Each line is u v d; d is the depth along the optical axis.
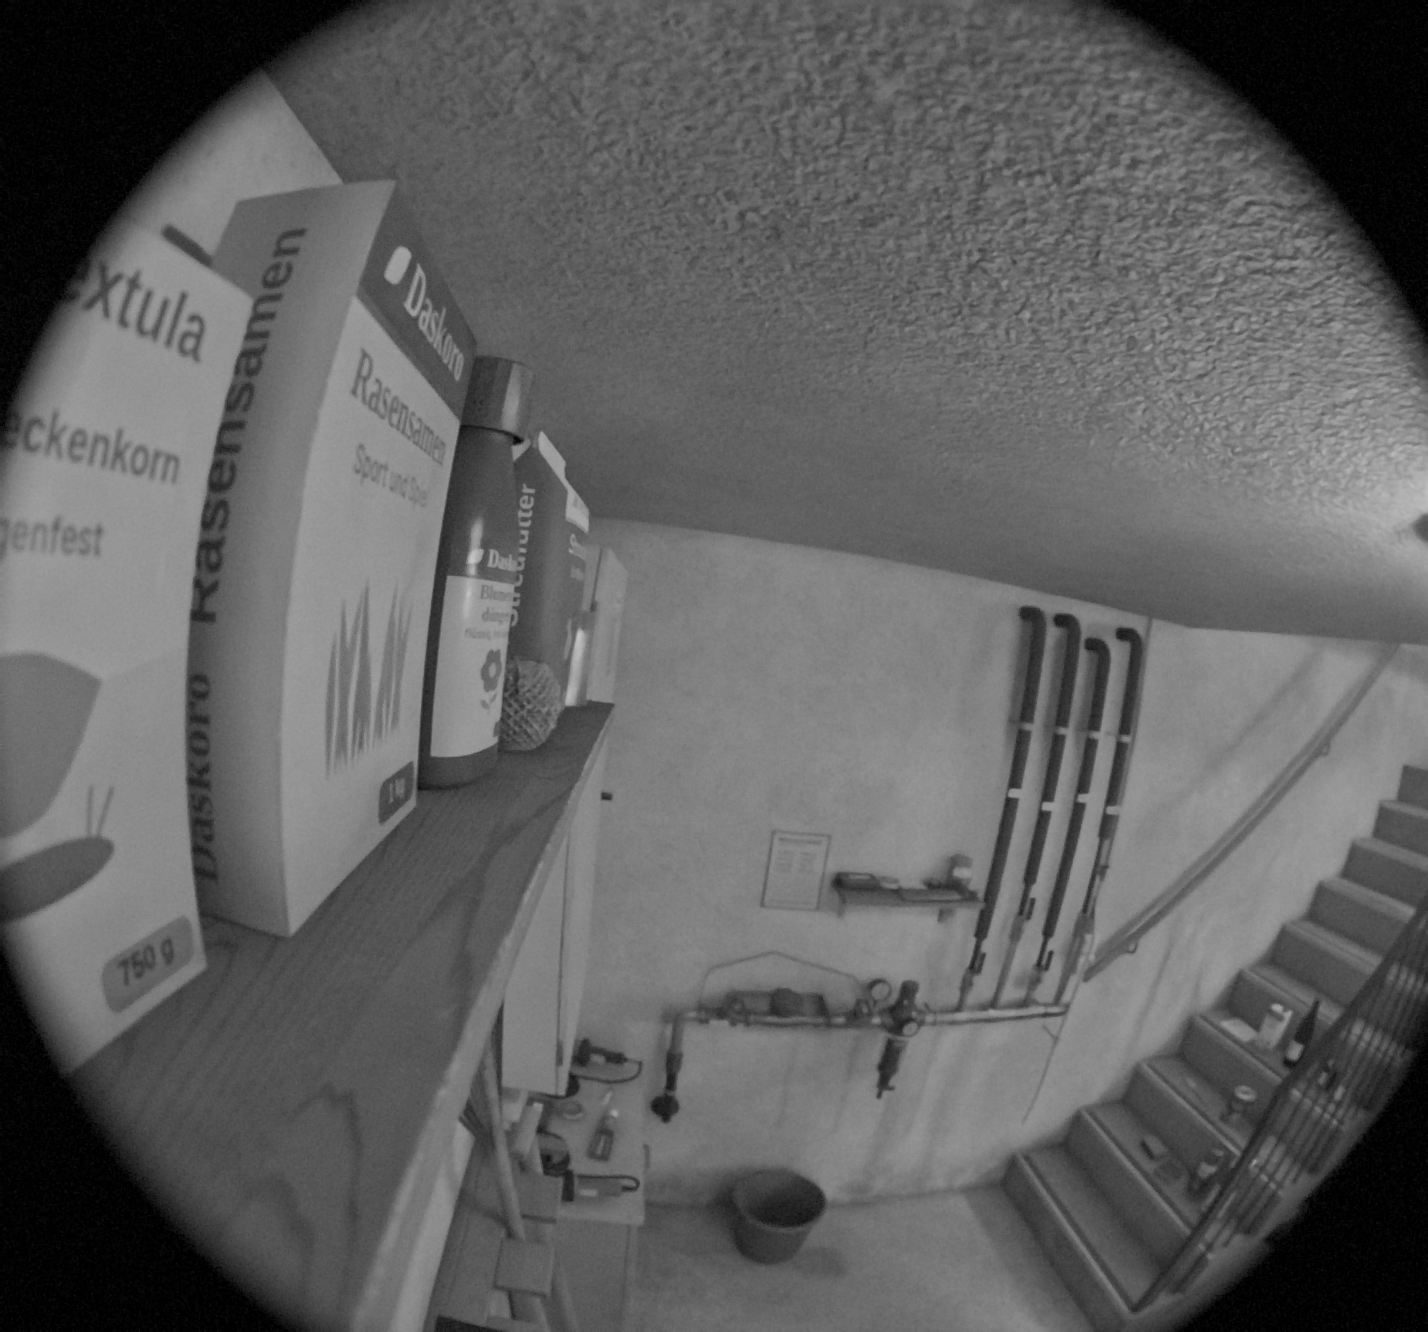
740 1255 1.720
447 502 0.368
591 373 0.628
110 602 0.107
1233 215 0.195
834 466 0.895
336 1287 0.068
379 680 0.270
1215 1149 1.447
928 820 1.887
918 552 1.562
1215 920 2.072
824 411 0.668
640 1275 1.573
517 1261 0.666
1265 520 0.630
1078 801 1.821
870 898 1.745
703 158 0.268
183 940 0.138
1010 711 1.882
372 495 0.229
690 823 1.817
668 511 1.499
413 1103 0.129
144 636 0.122
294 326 0.163
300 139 0.206
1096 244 0.269
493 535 0.390
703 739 1.800
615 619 1.384
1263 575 0.905
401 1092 0.132
